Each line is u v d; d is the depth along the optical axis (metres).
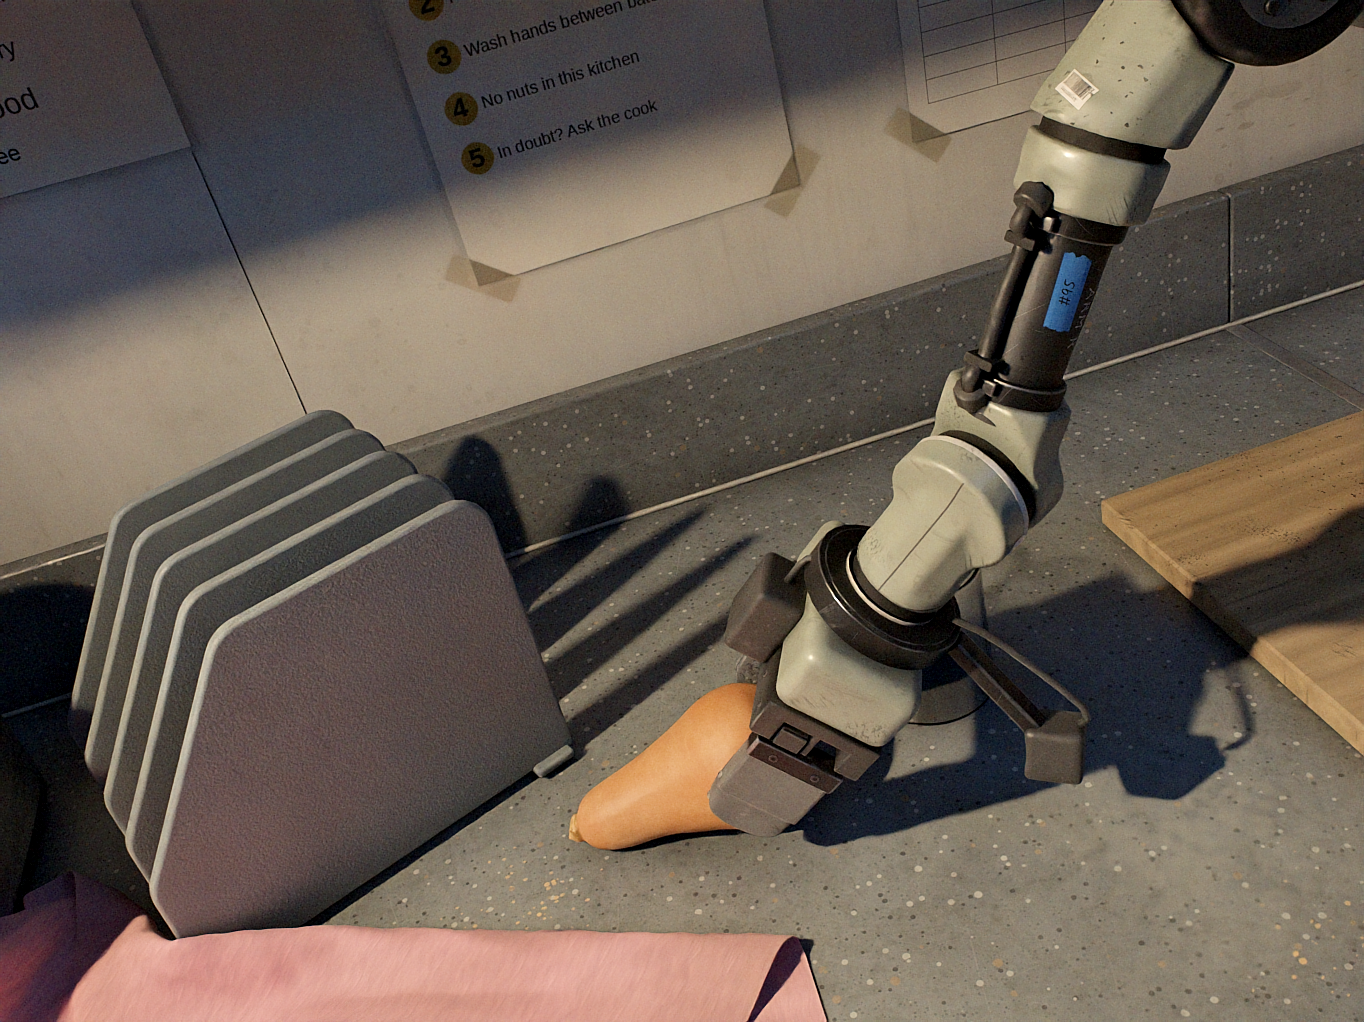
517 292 0.802
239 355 0.781
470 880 0.616
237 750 0.556
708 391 0.838
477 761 0.638
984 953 0.517
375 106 0.730
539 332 0.818
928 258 0.856
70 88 0.688
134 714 0.611
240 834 0.570
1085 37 0.412
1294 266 0.896
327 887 0.608
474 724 0.630
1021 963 0.509
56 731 0.806
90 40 0.679
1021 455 0.459
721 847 0.598
